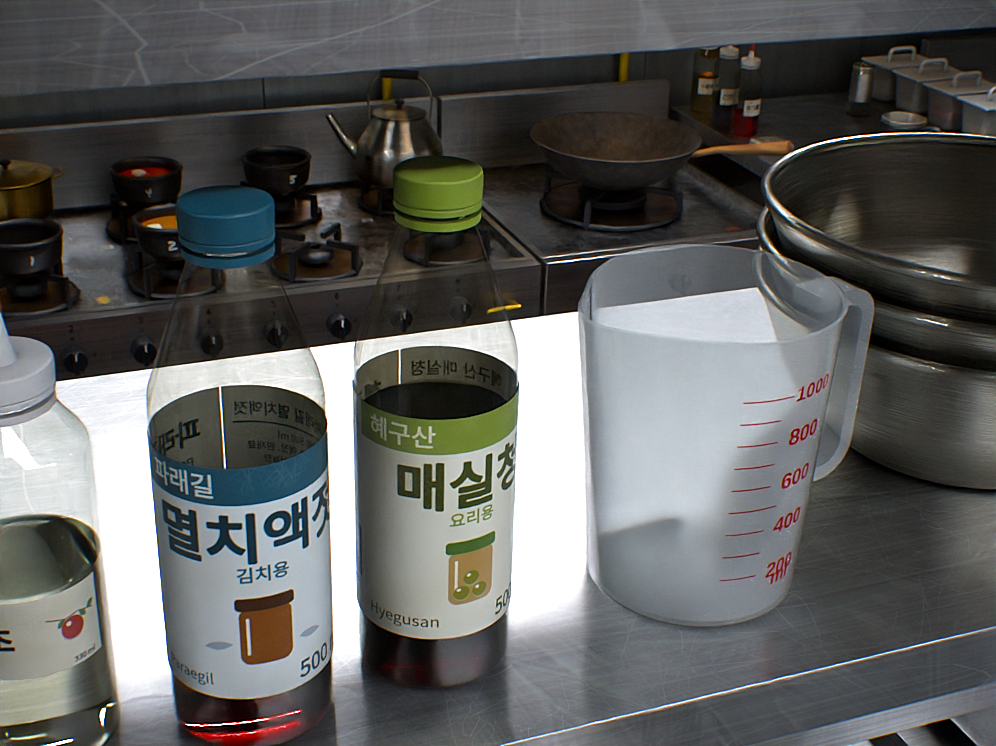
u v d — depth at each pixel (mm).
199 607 554
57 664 550
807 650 658
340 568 708
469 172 550
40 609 536
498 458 585
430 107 2997
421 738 597
